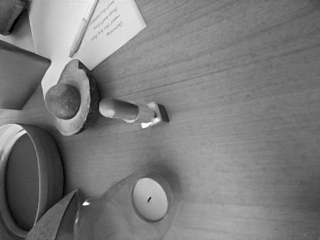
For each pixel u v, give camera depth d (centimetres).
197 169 13.5
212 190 12.8
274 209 11.0
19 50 21.0
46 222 15.2
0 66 20.6
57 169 20.0
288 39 11.7
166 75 15.8
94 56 20.7
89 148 19.4
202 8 15.0
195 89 14.4
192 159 13.8
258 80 12.3
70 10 24.3
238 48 13.2
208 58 14.2
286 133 11.2
